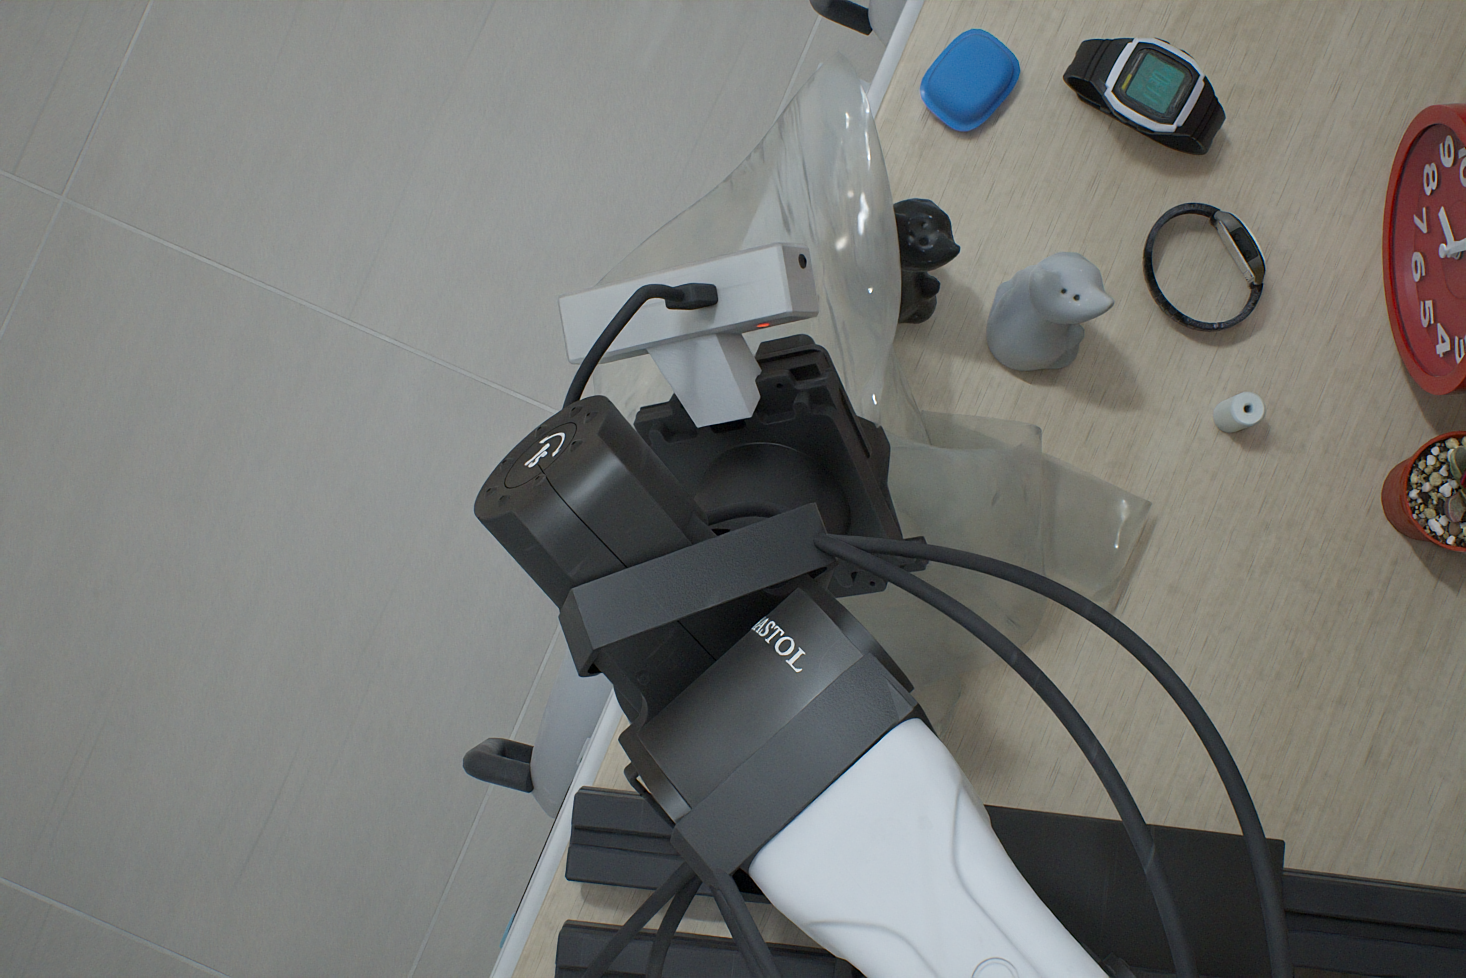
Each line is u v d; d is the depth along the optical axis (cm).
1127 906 88.7
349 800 183.1
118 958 182.1
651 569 59.5
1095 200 95.8
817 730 55.1
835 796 54.4
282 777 183.3
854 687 55.3
